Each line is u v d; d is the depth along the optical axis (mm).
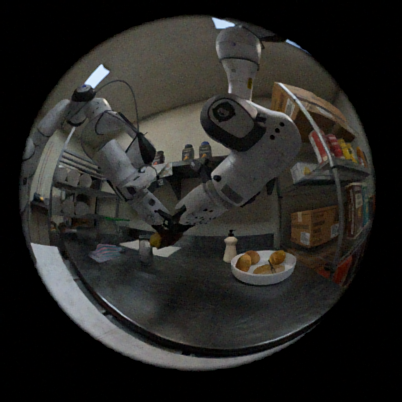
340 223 129
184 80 894
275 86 423
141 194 317
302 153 730
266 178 156
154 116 1400
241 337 55
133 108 1221
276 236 682
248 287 241
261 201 778
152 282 277
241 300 184
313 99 271
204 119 150
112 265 314
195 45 378
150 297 193
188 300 204
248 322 95
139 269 354
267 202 762
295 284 161
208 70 742
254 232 742
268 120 119
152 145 336
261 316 100
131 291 195
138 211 314
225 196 180
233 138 137
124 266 343
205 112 143
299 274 200
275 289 185
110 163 221
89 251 346
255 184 159
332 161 170
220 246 750
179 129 1163
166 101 1217
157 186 362
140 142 307
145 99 1112
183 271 395
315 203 611
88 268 206
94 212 1276
